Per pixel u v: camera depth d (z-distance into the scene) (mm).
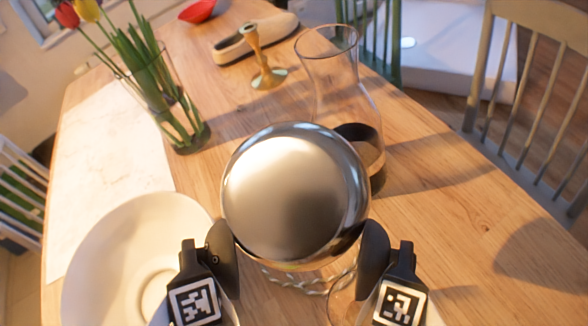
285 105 696
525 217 399
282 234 111
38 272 1571
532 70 1525
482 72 723
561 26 488
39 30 1458
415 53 1706
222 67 877
